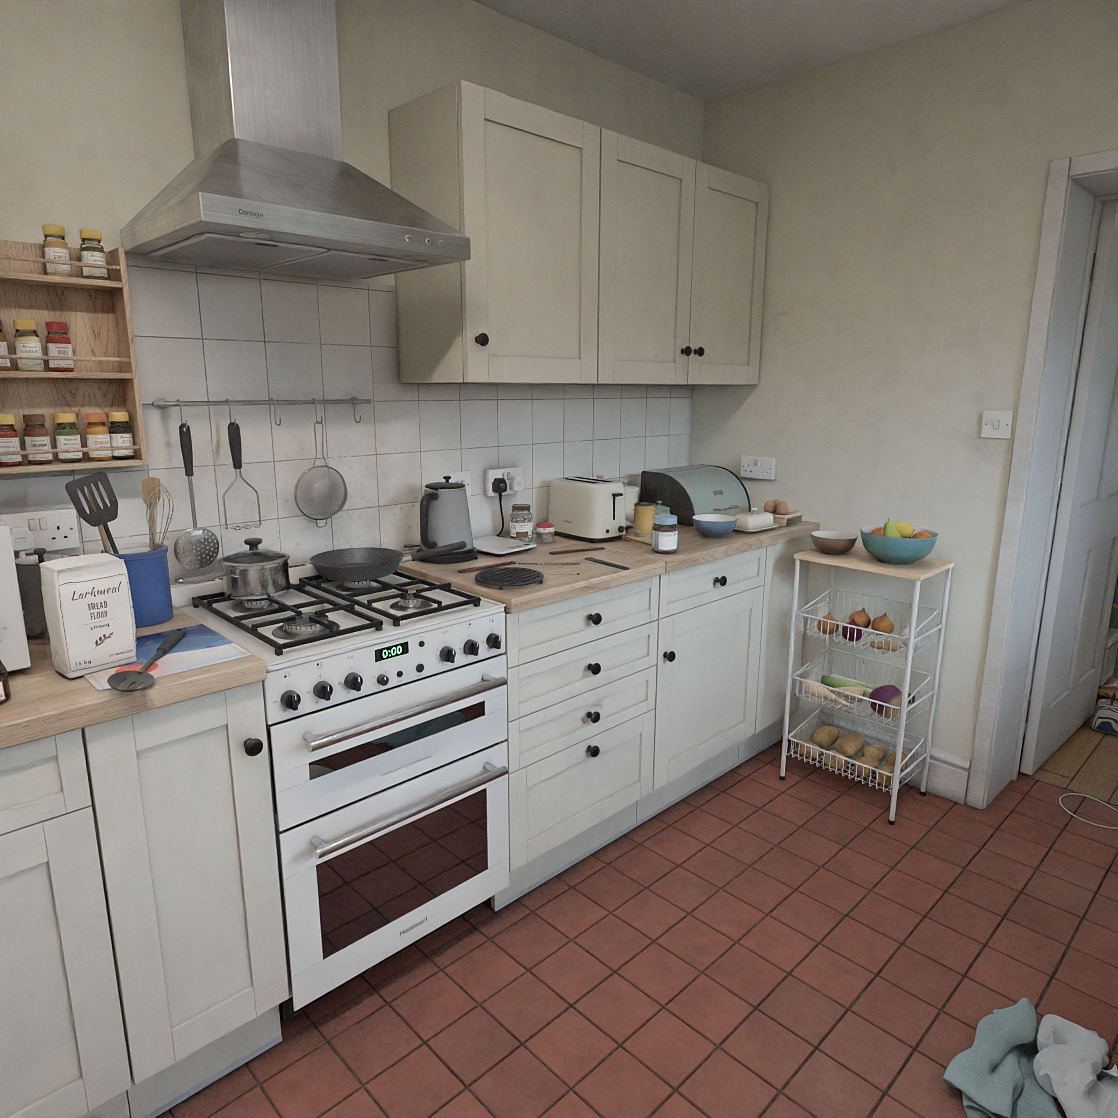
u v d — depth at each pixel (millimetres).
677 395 3143
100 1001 1334
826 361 2783
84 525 1720
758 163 2858
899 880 2237
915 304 2535
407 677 1688
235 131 1590
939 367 2510
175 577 1875
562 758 2094
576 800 2177
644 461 3061
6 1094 1260
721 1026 1723
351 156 2026
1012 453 2383
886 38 2430
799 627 2949
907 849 2387
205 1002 1481
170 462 1826
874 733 2848
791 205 2791
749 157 2881
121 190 1675
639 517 2593
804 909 2110
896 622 2740
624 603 2189
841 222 2670
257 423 1956
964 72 2335
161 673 1349
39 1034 1281
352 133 2018
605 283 2296
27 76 1532
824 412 2817
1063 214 2204
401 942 1789
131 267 1706
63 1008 1301
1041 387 2312
